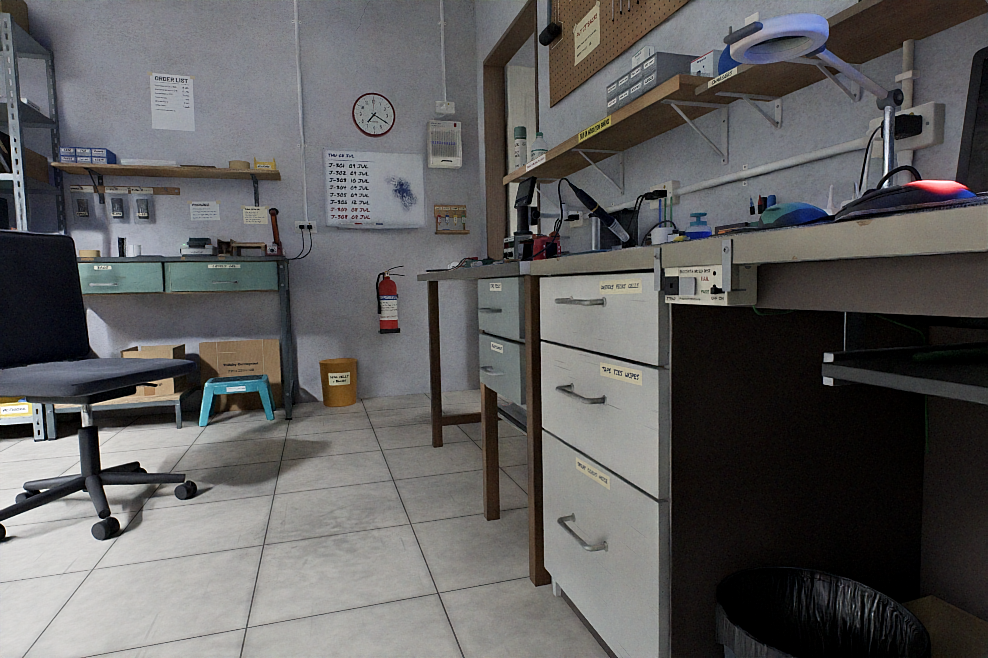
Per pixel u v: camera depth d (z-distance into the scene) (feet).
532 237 5.459
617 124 5.404
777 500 2.868
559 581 3.859
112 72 10.139
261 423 9.767
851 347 2.033
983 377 1.579
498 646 3.627
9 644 3.757
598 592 3.305
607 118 5.341
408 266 11.889
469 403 11.036
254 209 10.950
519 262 4.015
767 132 4.469
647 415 2.727
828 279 1.854
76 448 8.451
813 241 1.705
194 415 10.504
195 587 4.426
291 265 11.217
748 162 4.677
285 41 10.931
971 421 2.910
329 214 11.327
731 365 2.735
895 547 3.129
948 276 1.502
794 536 2.915
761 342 2.778
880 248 1.504
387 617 3.970
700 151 5.247
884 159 3.210
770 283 2.092
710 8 5.036
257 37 10.785
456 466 7.232
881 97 3.161
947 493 3.038
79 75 9.998
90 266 8.895
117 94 10.182
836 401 2.941
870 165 3.657
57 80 9.909
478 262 5.446
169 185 10.511
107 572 4.693
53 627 3.937
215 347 10.634
